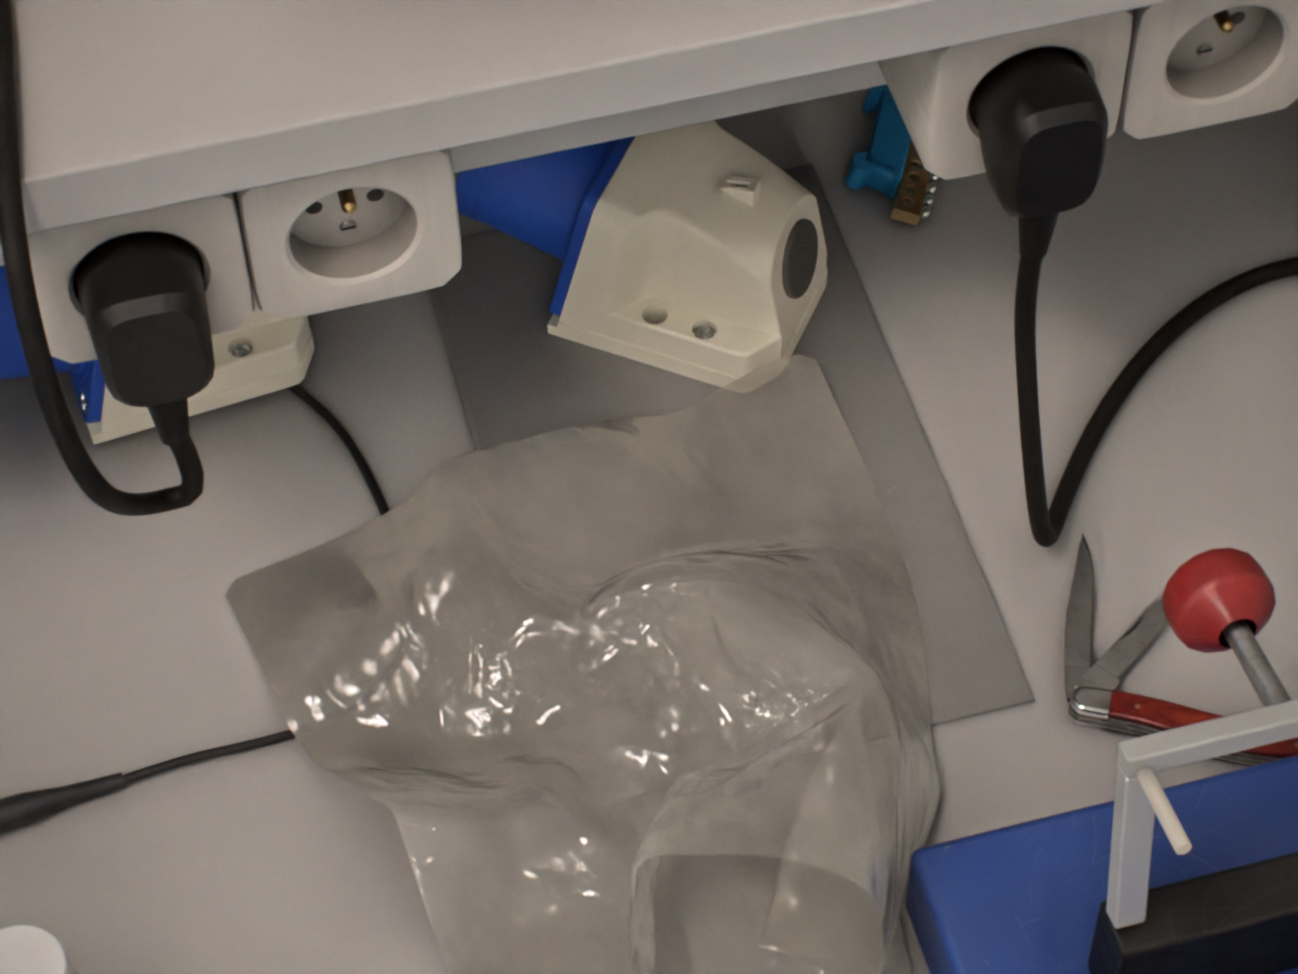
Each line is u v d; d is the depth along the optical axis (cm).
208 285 88.8
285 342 110.1
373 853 99.7
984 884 93.5
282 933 97.9
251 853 99.8
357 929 98.0
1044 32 89.9
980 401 111.1
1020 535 107.3
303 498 108.8
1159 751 82.7
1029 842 94.4
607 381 111.7
